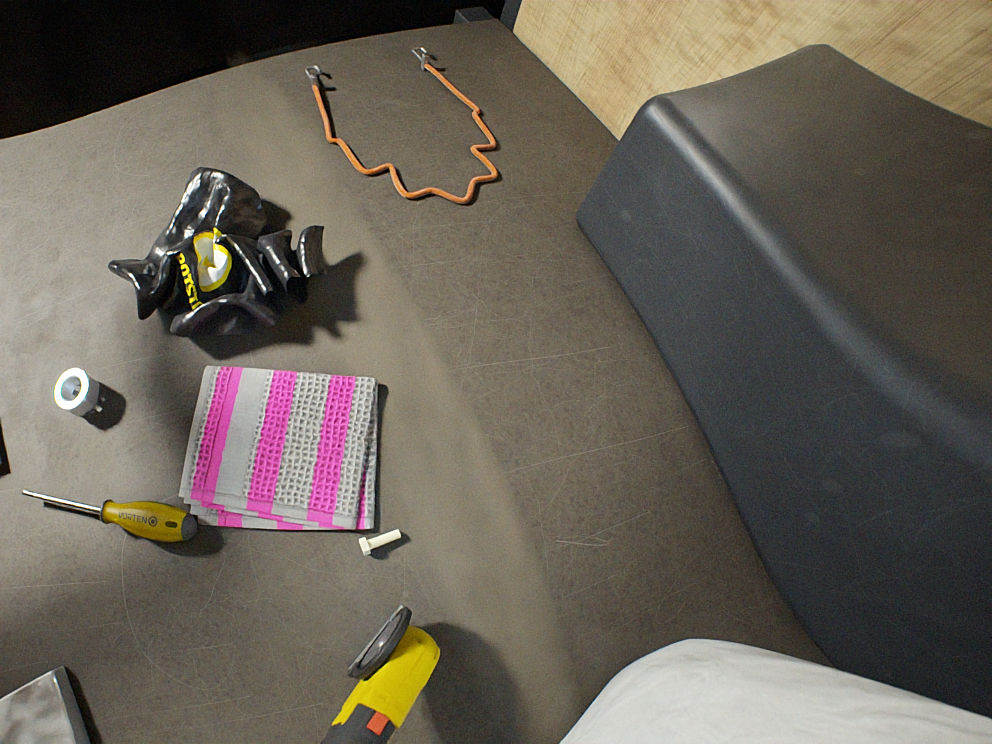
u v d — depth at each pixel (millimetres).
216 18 1498
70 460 398
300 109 564
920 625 286
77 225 493
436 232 494
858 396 260
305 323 452
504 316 463
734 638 361
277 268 410
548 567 385
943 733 174
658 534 395
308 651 356
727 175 293
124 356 435
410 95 581
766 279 289
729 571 382
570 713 340
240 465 395
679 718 218
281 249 438
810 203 283
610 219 437
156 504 363
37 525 375
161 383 427
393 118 560
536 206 516
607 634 364
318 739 330
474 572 382
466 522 396
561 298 473
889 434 254
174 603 363
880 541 280
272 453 400
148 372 431
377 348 446
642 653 358
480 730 336
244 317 445
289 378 417
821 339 267
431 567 383
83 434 407
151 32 1460
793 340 285
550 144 559
